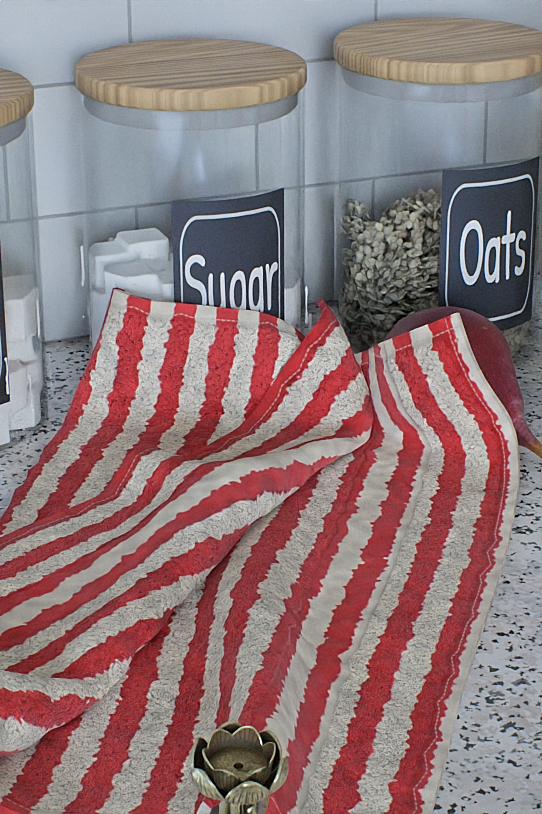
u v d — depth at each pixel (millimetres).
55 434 980
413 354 953
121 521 871
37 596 809
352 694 752
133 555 827
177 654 780
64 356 1101
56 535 862
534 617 817
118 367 987
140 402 994
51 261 1102
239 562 827
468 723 740
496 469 935
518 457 937
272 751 571
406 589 832
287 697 719
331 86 1128
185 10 1077
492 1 1148
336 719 734
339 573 844
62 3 1049
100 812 678
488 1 1147
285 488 894
